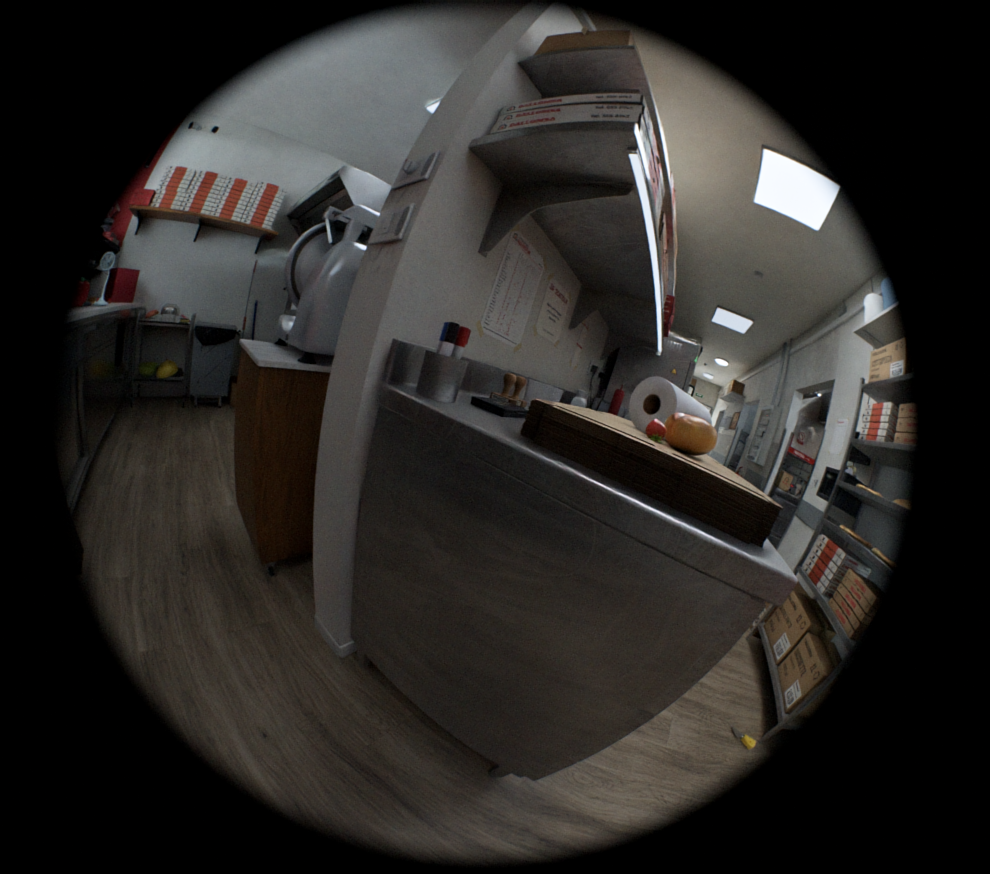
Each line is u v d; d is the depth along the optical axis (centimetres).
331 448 57.4
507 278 68.8
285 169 167.2
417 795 31.4
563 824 23.5
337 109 117.7
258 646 57.1
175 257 125.9
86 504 37.9
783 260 130.5
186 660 34.7
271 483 75.3
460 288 58.3
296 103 95.6
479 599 39.5
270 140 132.1
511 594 36.5
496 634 38.0
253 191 142.5
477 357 72.5
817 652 38.3
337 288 71.0
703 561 22.9
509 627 36.7
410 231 43.0
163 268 119.9
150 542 59.1
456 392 49.0
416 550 46.6
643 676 25.3
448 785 36.7
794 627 66.0
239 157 119.9
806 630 55.4
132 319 98.1
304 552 93.3
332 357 100.3
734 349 395.8
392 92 105.4
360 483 56.9
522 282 74.4
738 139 59.3
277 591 82.0
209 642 46.4
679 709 64.3
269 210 164.2
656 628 25.4
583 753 28.4
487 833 21.3
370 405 52.3
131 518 58.8
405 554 48.4
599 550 29.9
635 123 23.1
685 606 23.8
